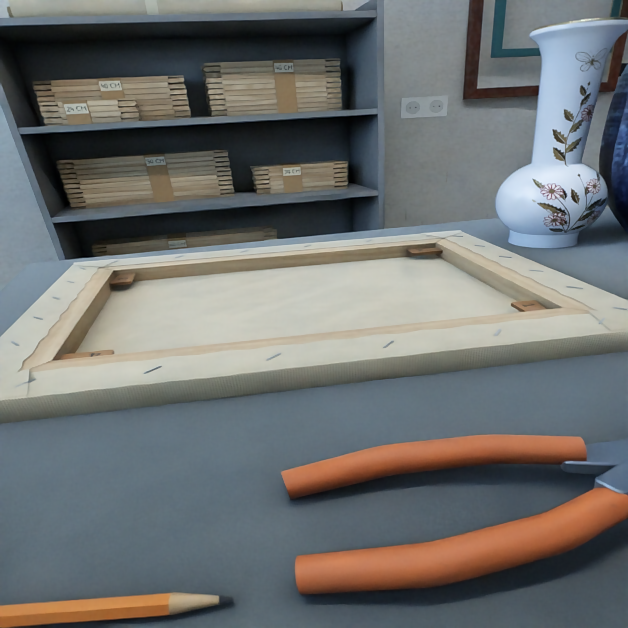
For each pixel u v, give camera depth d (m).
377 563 0.151
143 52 1.525
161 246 1.715
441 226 0.662
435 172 1.928
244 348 0.298
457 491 0.197
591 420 0.236
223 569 0.168
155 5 1.374
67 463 0.227
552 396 0.258
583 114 0.468
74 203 1.589
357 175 1.787
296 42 1.597
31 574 0.170
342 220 1.937
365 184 1.729
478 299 0.390
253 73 1.511
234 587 0.161
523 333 0.295
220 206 1.547
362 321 0.363
